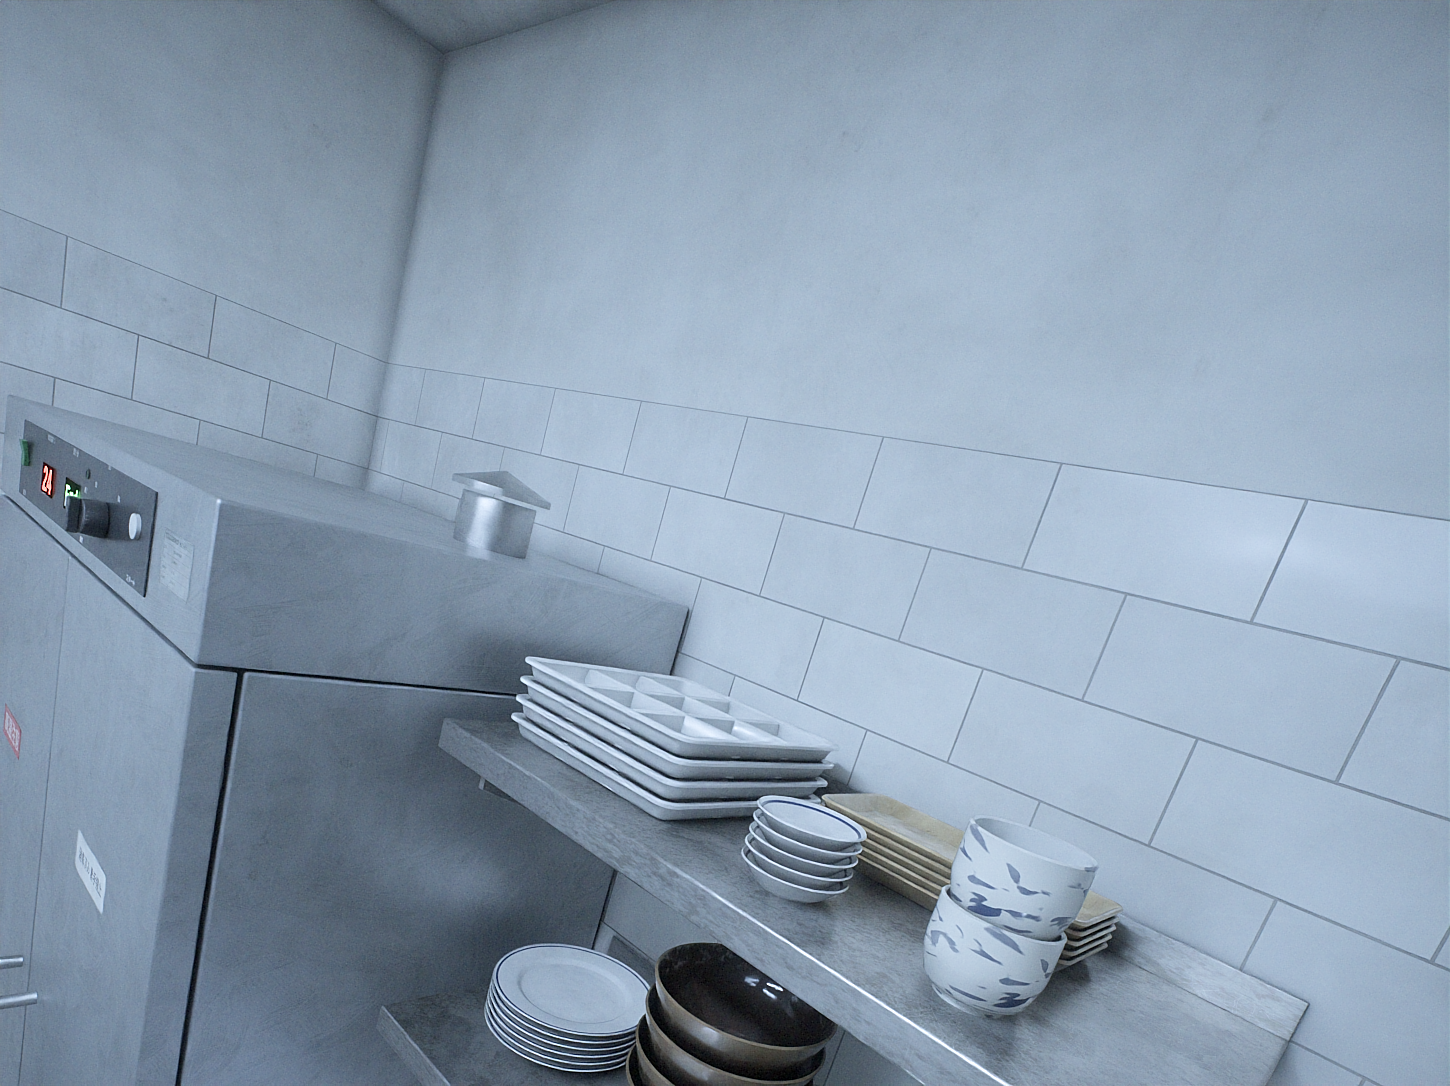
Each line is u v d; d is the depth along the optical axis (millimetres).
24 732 1133
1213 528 697
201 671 705
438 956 1005
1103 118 755
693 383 1084
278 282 1436
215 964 810
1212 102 699
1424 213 610
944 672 854
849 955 572
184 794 732
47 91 1165
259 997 857
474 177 1415
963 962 522
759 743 763
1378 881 626
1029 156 799
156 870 761
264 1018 870
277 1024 884
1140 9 735
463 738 824
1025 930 510
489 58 1386
